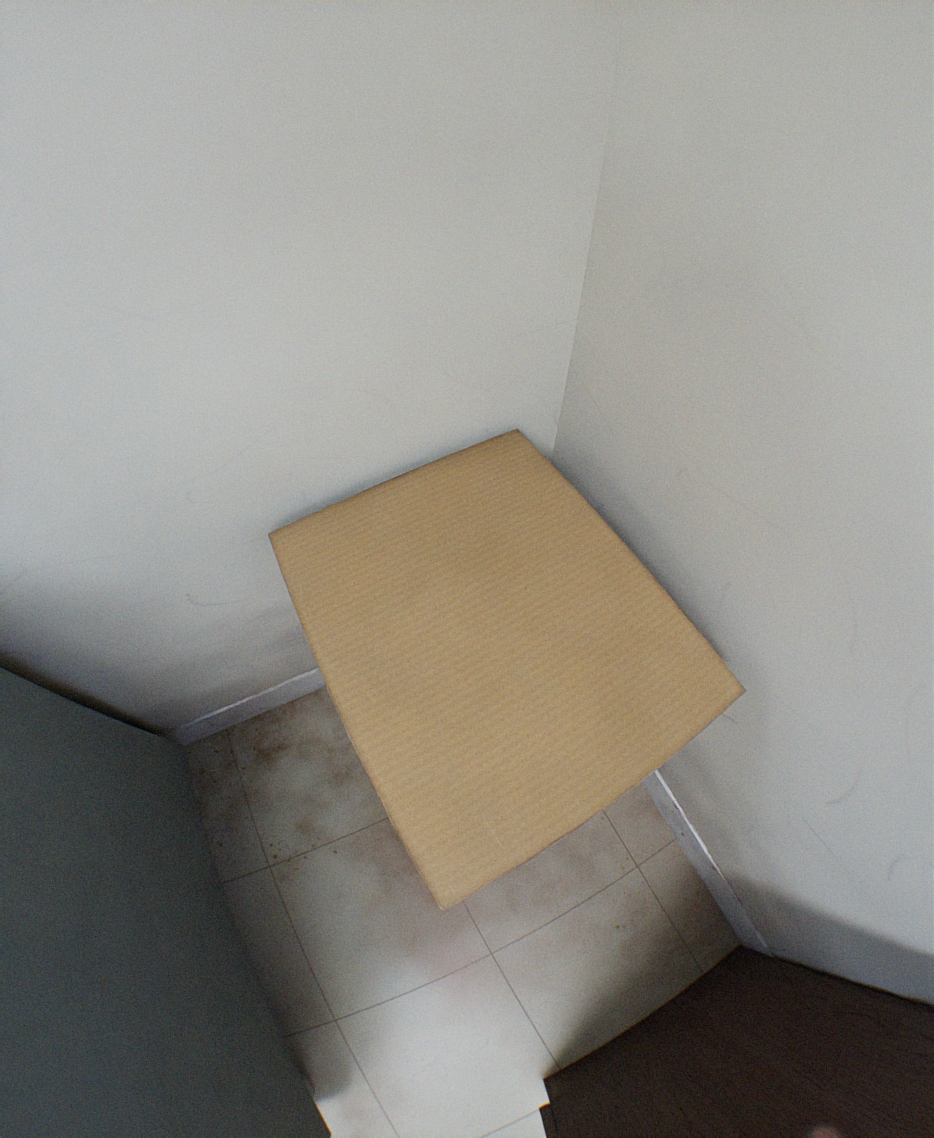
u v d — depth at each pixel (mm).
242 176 219
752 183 216
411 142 249
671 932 603
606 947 597
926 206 135
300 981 554
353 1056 483
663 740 335
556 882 668
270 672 736
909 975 253
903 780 259
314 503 491
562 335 468
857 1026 260
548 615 399
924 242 145
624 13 204
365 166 250
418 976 573
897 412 203
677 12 176
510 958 593
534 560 432
